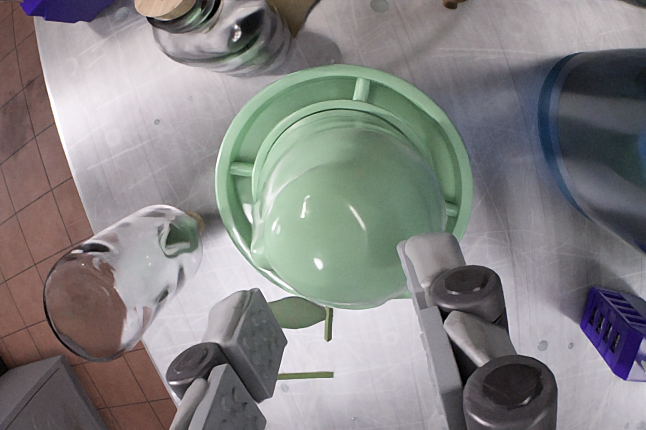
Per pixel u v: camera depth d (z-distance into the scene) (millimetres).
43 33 154
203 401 74
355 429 261
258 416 87
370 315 223
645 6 84
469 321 63
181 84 174
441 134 161
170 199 204
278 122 170
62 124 186
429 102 147
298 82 151
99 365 1390
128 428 1523
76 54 164
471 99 161
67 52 163
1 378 1413
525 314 210
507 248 194
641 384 218
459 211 169
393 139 111
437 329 64
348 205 95
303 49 160
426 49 152
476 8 134
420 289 76
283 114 168
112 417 1509
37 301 1297
